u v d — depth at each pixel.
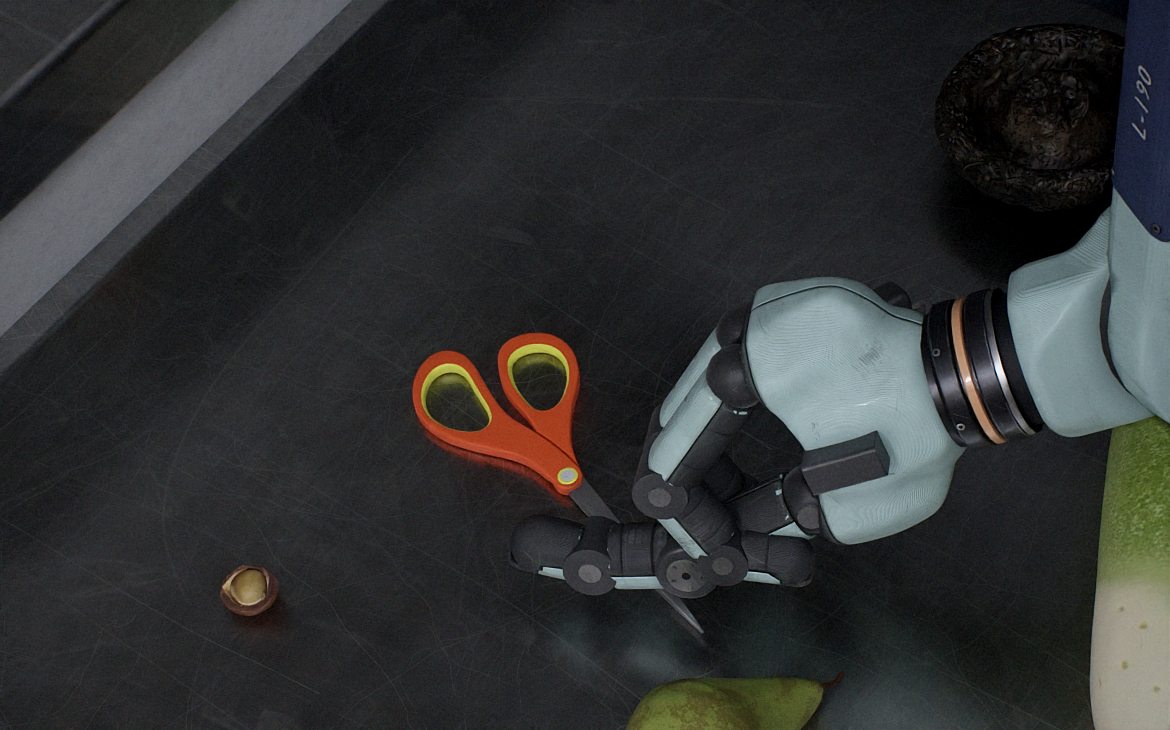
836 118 1.242
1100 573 1.008
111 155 1.157
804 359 0.963
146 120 1.166
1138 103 0.842
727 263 1.195
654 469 1.005
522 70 1.289
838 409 0.965
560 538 1.057
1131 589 0.984
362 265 1.224
